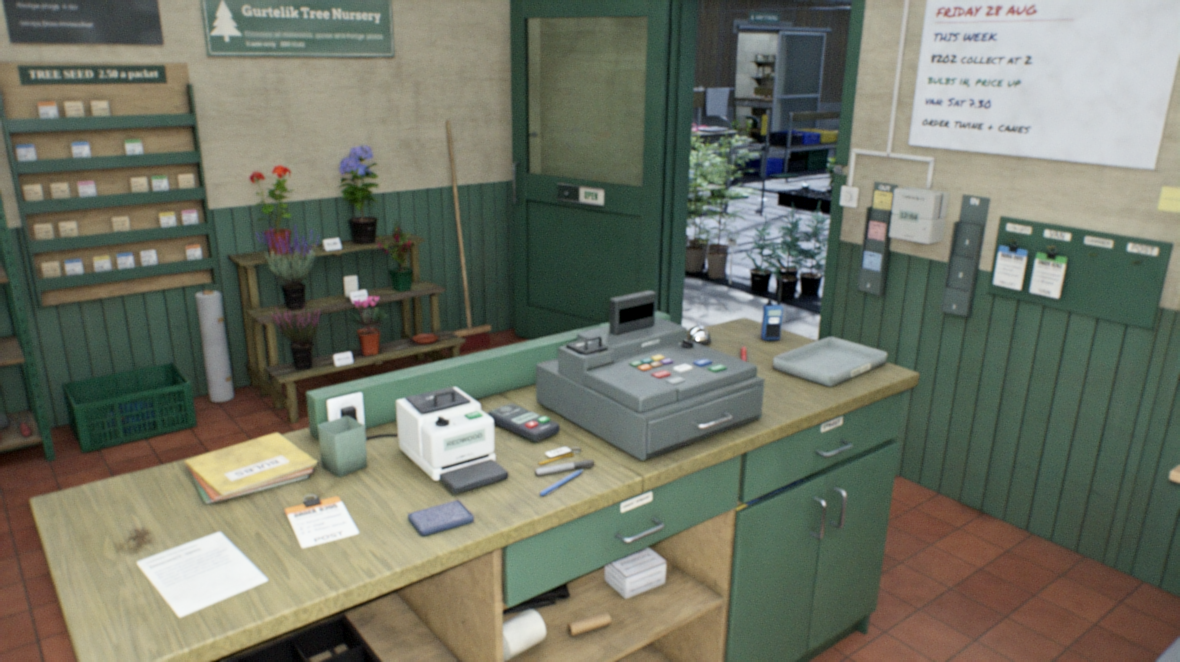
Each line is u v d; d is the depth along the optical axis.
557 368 2.162
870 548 2.608
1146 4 2.730
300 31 4.425
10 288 3.619
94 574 1.489
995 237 3.275
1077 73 2.927
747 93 18.635
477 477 1.796
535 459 1.926
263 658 1.867
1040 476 3.309
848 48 3.618
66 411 4.224
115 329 4.265
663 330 2.263
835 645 2.726
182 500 1.735
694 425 1.968
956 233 3.373
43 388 4.136
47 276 3.981
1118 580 3.081
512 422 2.046
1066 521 3.261
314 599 1.429
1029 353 3.254
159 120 4.077
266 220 4.585
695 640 2.366
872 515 2.562
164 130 4.152
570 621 2.138
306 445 1.980
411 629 2.040
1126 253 2.905
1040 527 3.347
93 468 3.806
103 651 1.301
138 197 4.106
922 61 3.361
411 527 1.647
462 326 5.528
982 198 3.276
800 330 5.810
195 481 1.794
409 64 4.852
